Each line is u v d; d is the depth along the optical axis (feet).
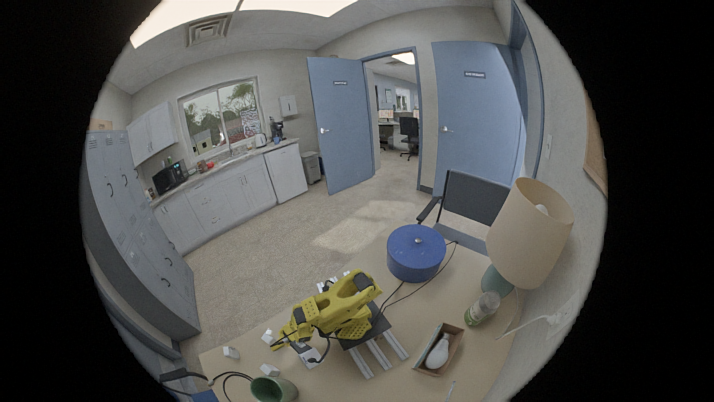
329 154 7.469
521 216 0.622
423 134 6.350
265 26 3.803
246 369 0.671
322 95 6.207
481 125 3.833
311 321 0.727
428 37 3.819
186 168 5.288
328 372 0.762
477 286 1.160
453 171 2.871
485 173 4.355
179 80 3.665
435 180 6.176
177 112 4.327
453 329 0.808
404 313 1.178
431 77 4.816
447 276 1.399
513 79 2.103
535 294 0.570
